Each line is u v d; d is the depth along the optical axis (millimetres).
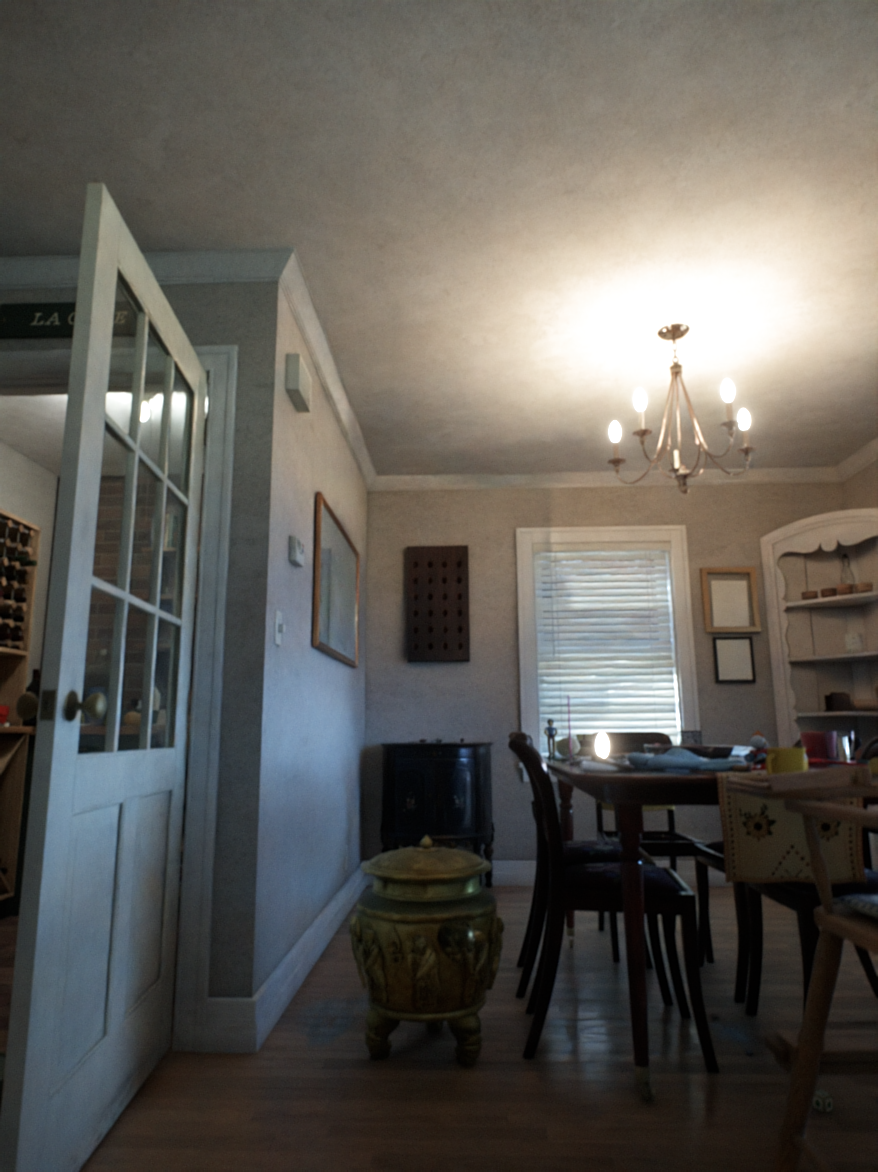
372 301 2828
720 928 3364
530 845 4371
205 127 2009
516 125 2009
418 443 4230
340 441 3800
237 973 2153
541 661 4585
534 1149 1602
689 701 4471
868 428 4057
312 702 3027
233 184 2219
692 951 2000
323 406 3354
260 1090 1872
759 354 3247
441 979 1973
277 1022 2309
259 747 2272
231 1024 2110
